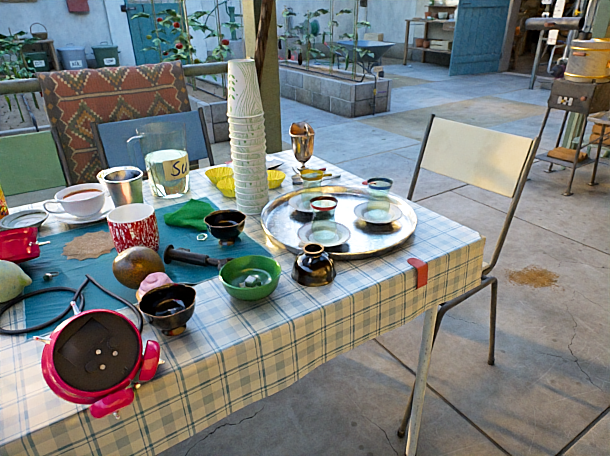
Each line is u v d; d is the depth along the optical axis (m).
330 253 0.828
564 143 3.546
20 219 0.998
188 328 0.677
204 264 0.817
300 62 5.855
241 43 8.009
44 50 6.844
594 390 1.501
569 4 9.871
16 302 0.736
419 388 1.133
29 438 0.514
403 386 1.525
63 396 0.526
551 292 1.995
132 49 7.467
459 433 1.360
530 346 1.691
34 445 0.520
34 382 0.585
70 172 1.462
